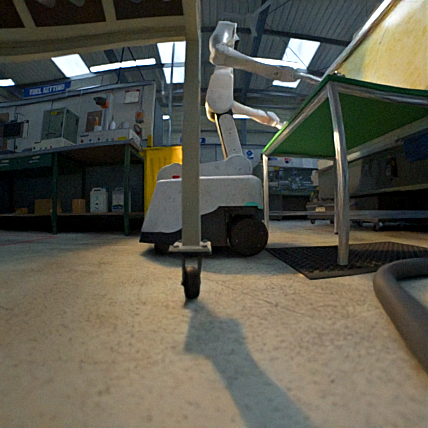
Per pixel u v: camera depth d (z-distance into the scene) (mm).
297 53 6200
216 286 628
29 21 450
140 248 1307
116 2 440
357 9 4458
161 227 1064
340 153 713
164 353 299
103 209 2293
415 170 1326
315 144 1557
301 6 4490
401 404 175
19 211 2168
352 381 210
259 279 685
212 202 1022
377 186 1798
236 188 1015
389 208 1906
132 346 311
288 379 232
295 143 1568
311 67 6767
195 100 492
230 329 378
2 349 255
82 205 2383
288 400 196
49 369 228
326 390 203
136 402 195
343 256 720
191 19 412
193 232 498
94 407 182
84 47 501
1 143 2596
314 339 319
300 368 250
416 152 1072
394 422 159
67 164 2267
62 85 2687
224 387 226
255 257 1032
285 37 5367
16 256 893
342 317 381
